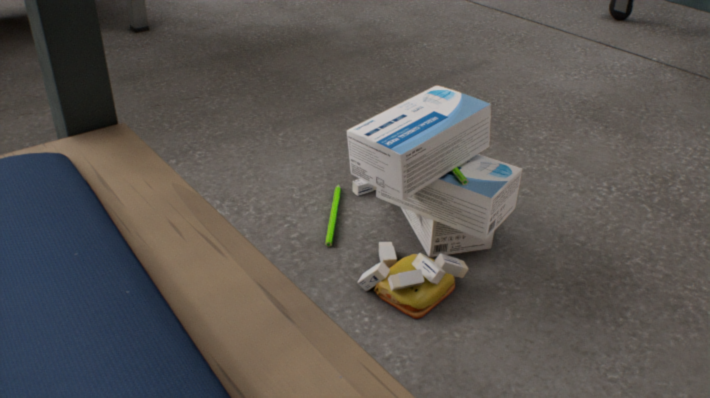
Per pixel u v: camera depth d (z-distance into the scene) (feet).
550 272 3.018
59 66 1.858
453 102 2.910
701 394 2.404
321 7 6.679
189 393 1.062
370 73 5.119
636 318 2.759
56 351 1.122
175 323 1.232
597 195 3.620
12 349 1.147
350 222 3.331
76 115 1.955
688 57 5.676
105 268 1.332
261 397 1.130
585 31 6.228
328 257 3.075
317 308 1.330
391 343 2.602
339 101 4.637
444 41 5.841
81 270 1.311
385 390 1.150
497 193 2.764
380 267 2.802
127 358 1.106
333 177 3.717
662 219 3.426
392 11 6.618
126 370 1.081
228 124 4.274
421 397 2.370
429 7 6.782
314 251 3.113
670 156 4.047
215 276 1.409
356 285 2.905
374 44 5.720
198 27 6.022
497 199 2.792
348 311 2.757
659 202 3.573
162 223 1.576
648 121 4.488
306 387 1.152
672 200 3.594
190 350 1.170
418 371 2.478
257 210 3.405
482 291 2.890
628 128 4.381
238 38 5.774
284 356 1.214
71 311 1.200
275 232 3.239
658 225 3.376
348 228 3.285
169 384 1.069
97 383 1.055
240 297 1.353
